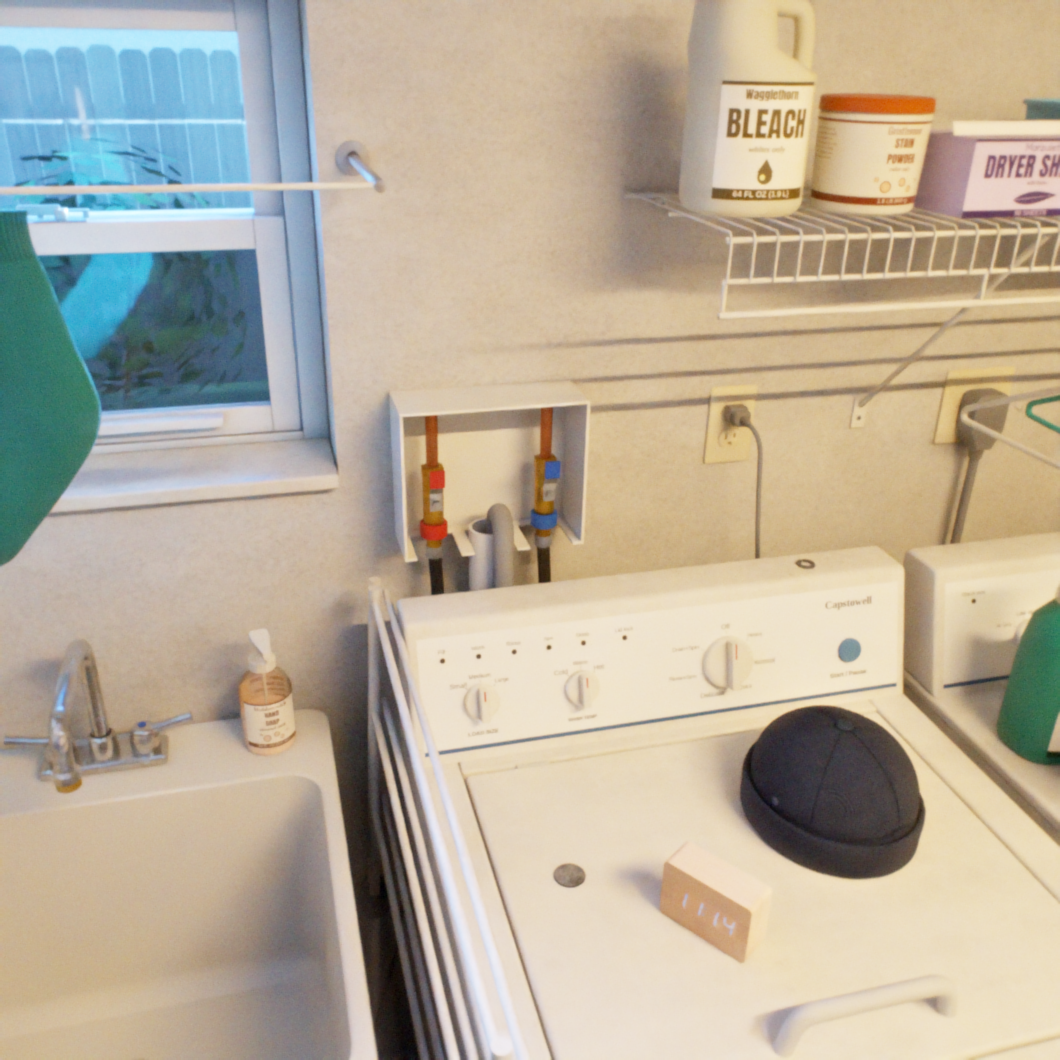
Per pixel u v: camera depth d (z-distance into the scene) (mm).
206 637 1367
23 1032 1339
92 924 1330
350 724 1488
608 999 951
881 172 1066
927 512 1595
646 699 1308
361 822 1571
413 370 1281
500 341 1294
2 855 1258
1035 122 1127
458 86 1152
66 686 1122
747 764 1190
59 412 950
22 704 1340
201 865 1338
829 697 1377
